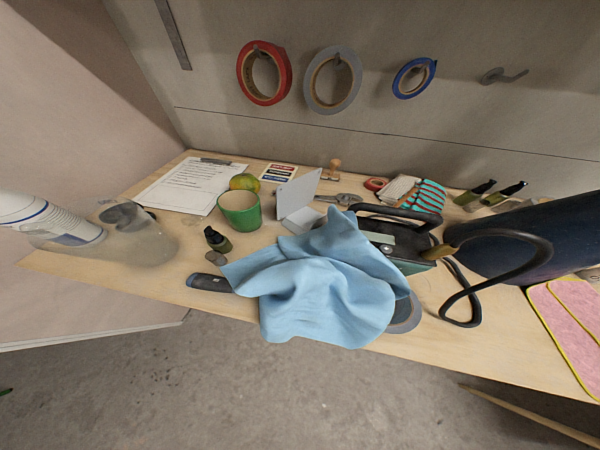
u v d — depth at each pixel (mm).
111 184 420
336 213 243
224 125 490
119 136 404
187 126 519
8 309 324
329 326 256
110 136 388
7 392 741
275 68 350
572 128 340
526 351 255
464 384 845
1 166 270
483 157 424
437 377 857
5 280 310
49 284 368
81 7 295
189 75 394
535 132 358
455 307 291
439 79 316
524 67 283
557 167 410
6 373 788
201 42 338
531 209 278
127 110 403
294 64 339
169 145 535
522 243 273
